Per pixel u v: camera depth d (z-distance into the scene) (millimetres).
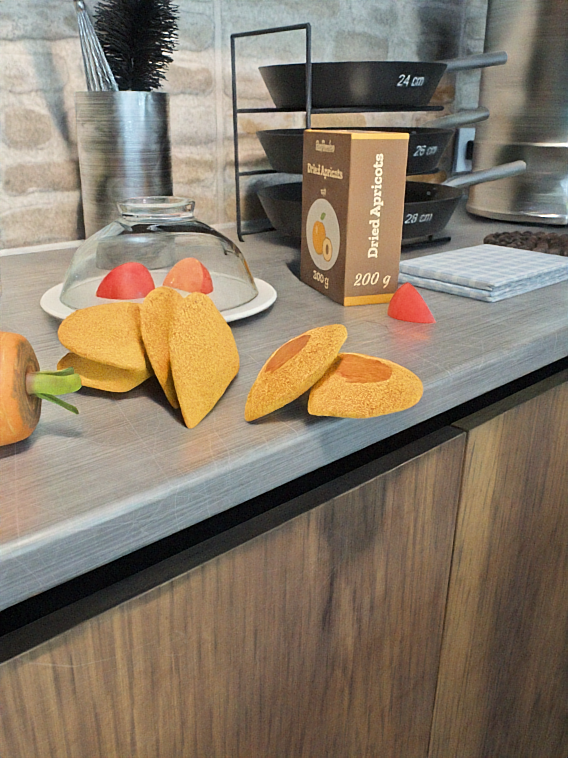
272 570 430
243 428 387
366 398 383
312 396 387
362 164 590
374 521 494
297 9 1056
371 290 635
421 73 802
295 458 385
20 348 347
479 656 697
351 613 507
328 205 638
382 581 525
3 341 343
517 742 862
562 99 1030
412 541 539
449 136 860
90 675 352
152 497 323
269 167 1101
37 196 867
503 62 1011
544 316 611
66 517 300
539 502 693
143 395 431
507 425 597
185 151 994
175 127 966
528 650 793
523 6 1024
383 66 775
